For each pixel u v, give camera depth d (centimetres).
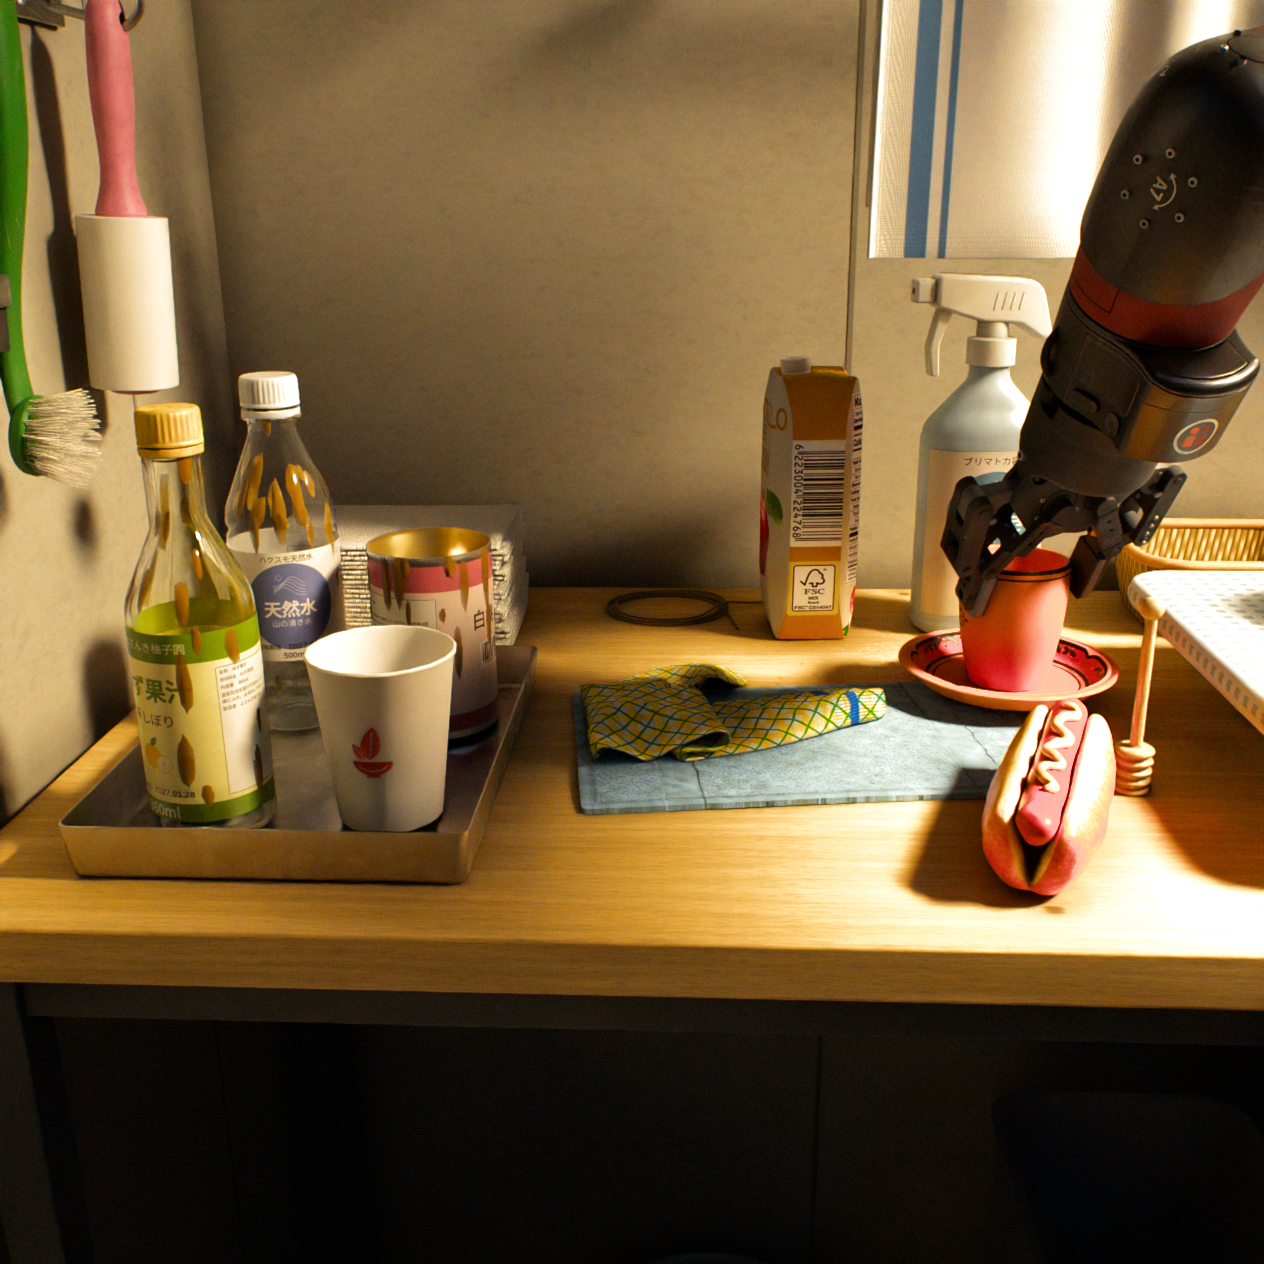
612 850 67.1
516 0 98.6
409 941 59.6
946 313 92.2
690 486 109.7
